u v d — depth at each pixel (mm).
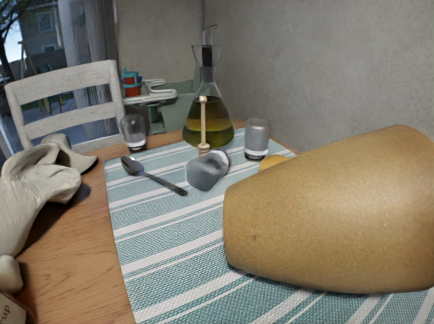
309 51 715
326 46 641
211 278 180
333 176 119
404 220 88
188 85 1225
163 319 144
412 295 137
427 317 114
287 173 142
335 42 603
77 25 926
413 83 422
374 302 142
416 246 84
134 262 190
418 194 87
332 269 109
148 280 174
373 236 96
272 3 772
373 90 545
